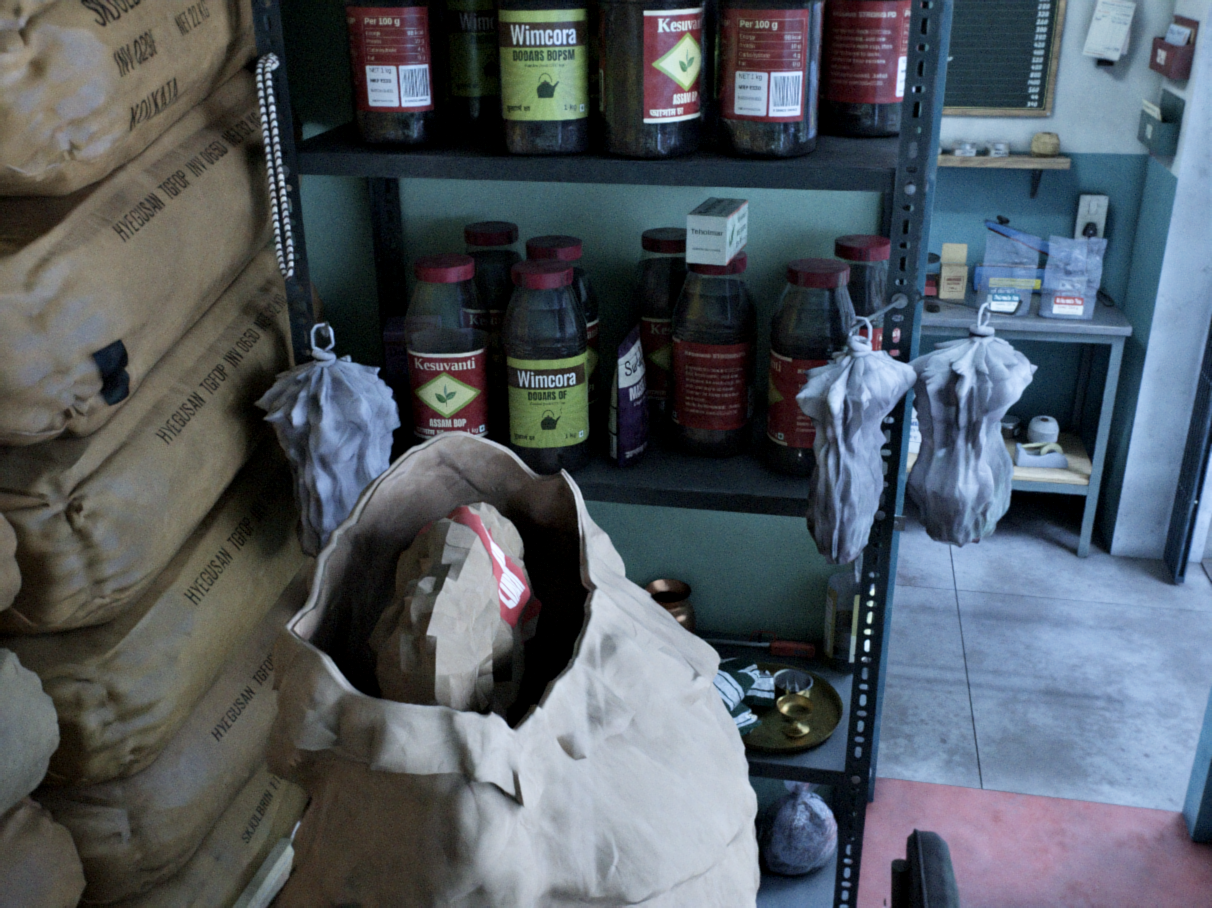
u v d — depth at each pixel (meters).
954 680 3.086
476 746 0.775
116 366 1.450
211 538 1.779
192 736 1.790
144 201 1.548
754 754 1.989
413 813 0.794
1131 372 3.587
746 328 1.831
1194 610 3.389
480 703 0.913
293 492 1.782
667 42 1.565
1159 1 3.403
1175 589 3.495
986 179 3.684
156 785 1.717
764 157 1.635
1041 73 3.530
